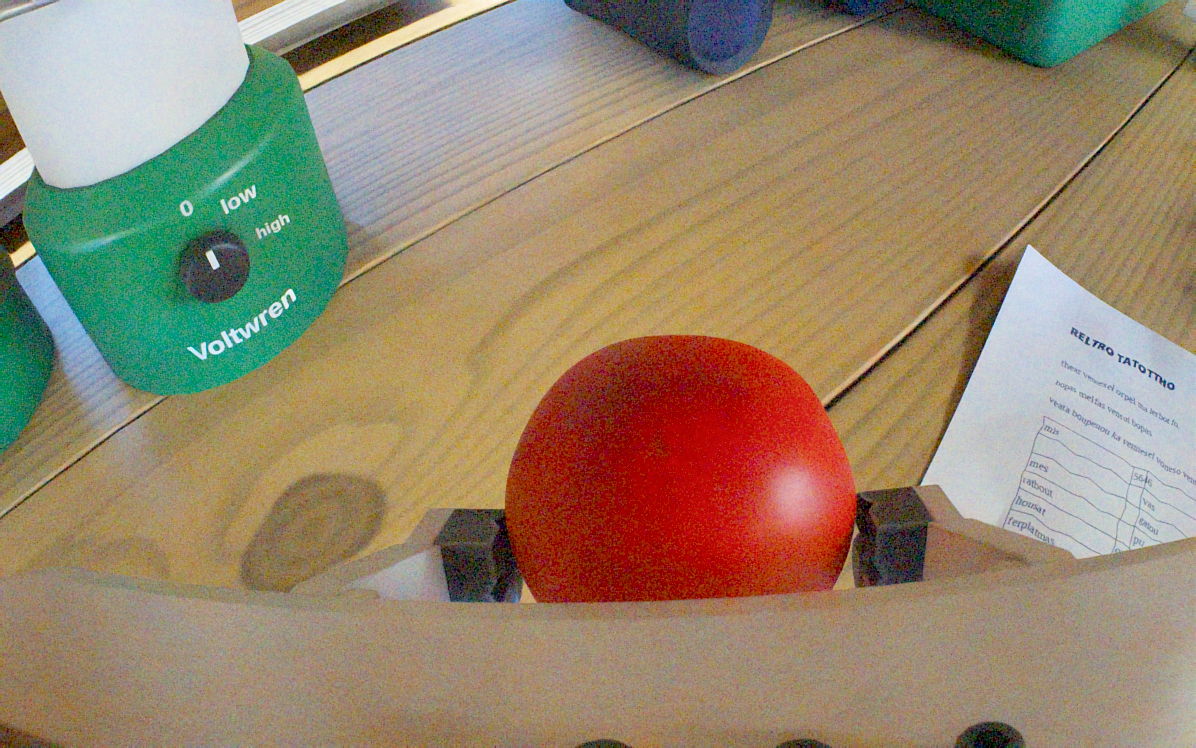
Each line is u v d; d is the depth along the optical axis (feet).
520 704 0.216
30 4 0.397
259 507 0.701
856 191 0.954
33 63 0.498
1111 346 0.780
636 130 1.047
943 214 0.925
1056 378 0.756
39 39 0.484
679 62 1.164
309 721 0.206
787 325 0.818
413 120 1.094
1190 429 0.700
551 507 0.361
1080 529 0.643
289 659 0.238
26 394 0.761
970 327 0.807
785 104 1.082
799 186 0.962
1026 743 0.169
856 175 0.975
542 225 0.930
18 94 0.522
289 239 0.767
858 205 0.937
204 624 0.257
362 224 0.951
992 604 0.237
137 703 0.205
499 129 1.064
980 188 0.959
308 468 0.728
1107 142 1.055
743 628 0.247
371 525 0.688
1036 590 0.240
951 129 1.046
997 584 0.250
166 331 0.716
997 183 0.966
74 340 0.855
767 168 0.986
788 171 0.981
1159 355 0.767
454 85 1.150
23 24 0.466
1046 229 0.908
